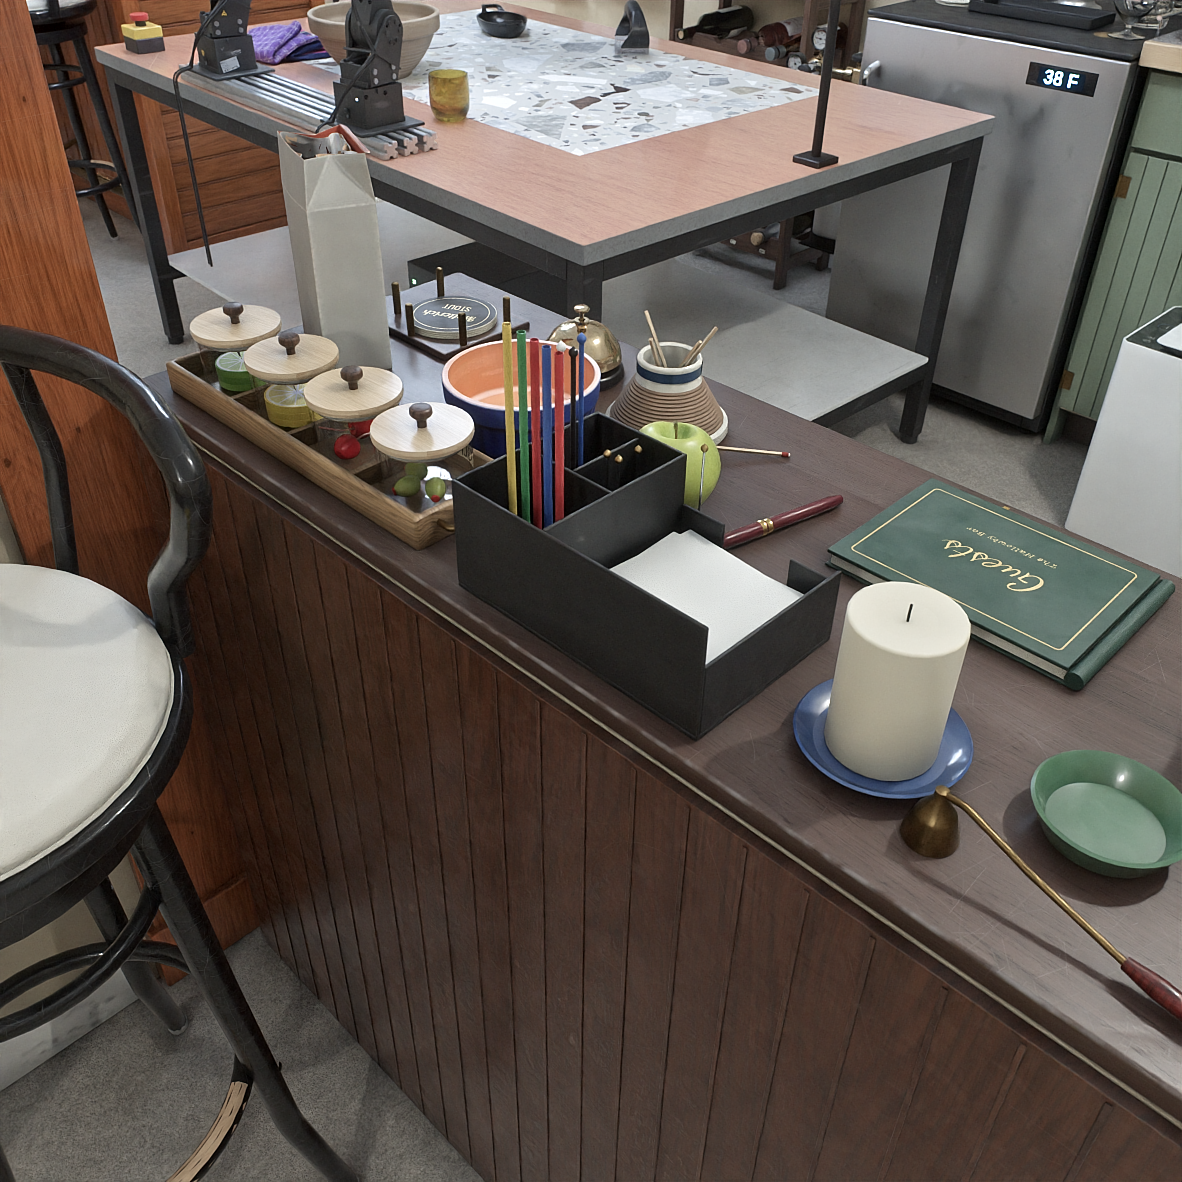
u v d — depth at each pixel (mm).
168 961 1256
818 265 3659
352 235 1038
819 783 688
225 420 1027
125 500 1183
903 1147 692
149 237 2967
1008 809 673
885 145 2151
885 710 649
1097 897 623
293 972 1560
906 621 652
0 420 1053
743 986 744
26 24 929
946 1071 631
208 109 2435
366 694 980
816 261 3710
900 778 680
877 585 674
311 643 1019
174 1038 1478
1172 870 639
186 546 833
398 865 1099
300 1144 1232
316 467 938
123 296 3418
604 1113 998
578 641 760
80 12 3120
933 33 2474
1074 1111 571
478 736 863
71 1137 1372
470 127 2207
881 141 2172
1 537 1119
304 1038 1481
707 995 783
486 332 1184
